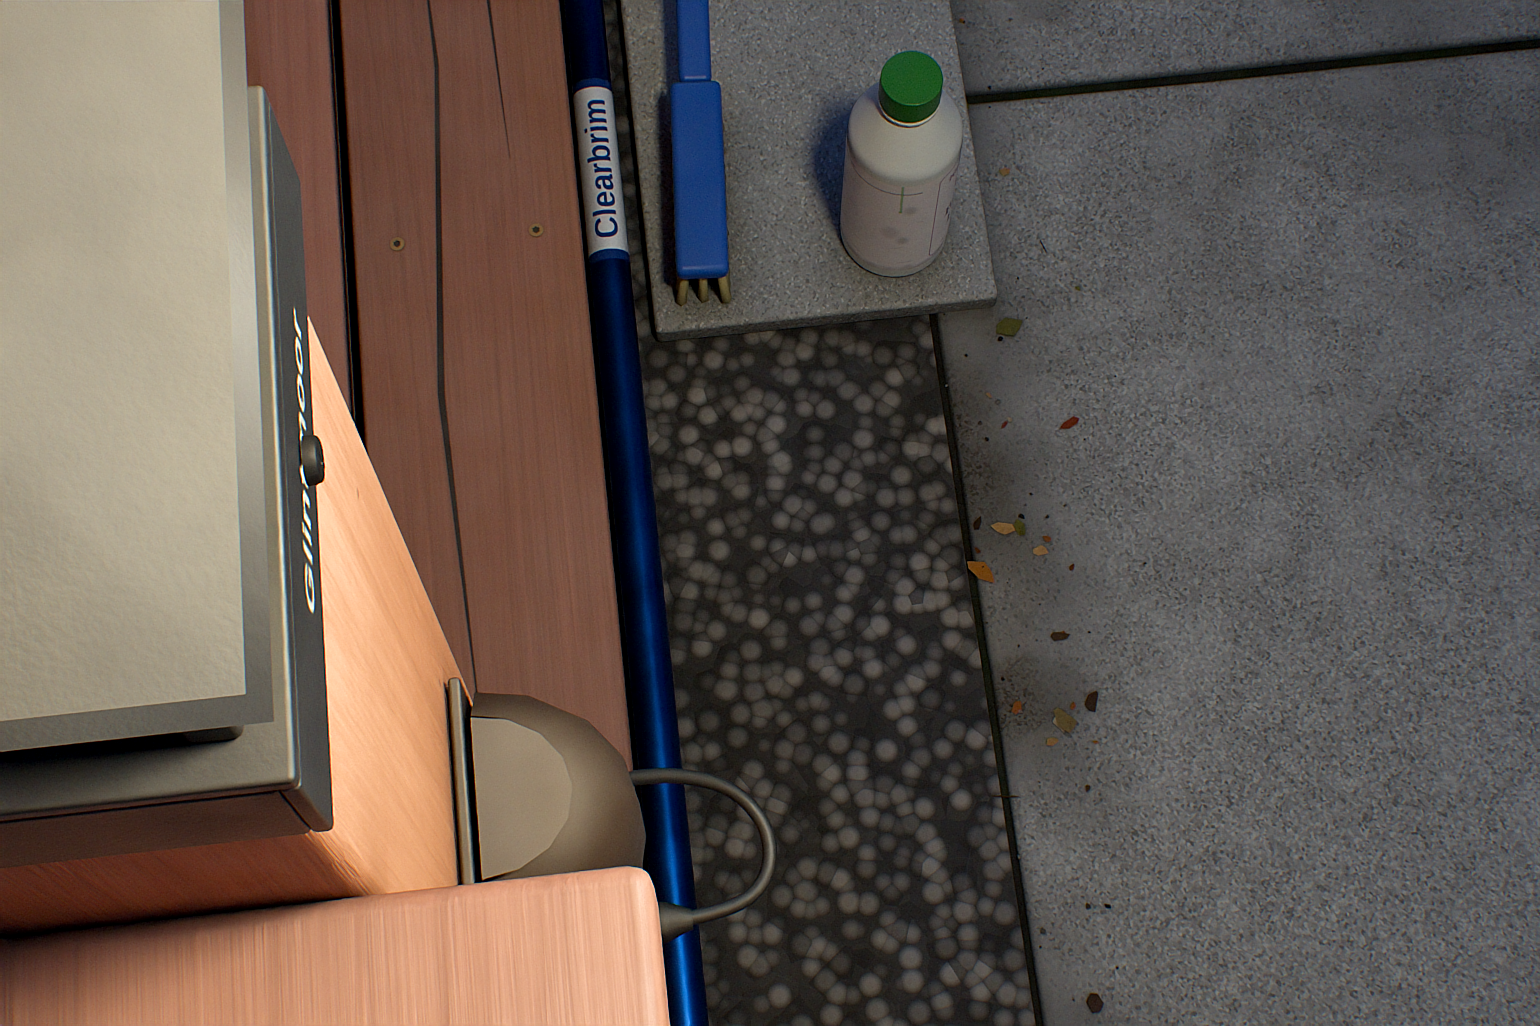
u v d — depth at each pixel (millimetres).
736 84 1913
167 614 235
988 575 1789
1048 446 1828
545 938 376
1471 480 1821
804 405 1841
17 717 235
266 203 319
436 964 374
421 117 1459
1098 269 1881
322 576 362
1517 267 1885
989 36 1954
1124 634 1776
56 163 247
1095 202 1902
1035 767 1740
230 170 258
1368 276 1881
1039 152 1917
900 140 1678
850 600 1786
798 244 1864
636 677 1730
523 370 1401
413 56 1474
